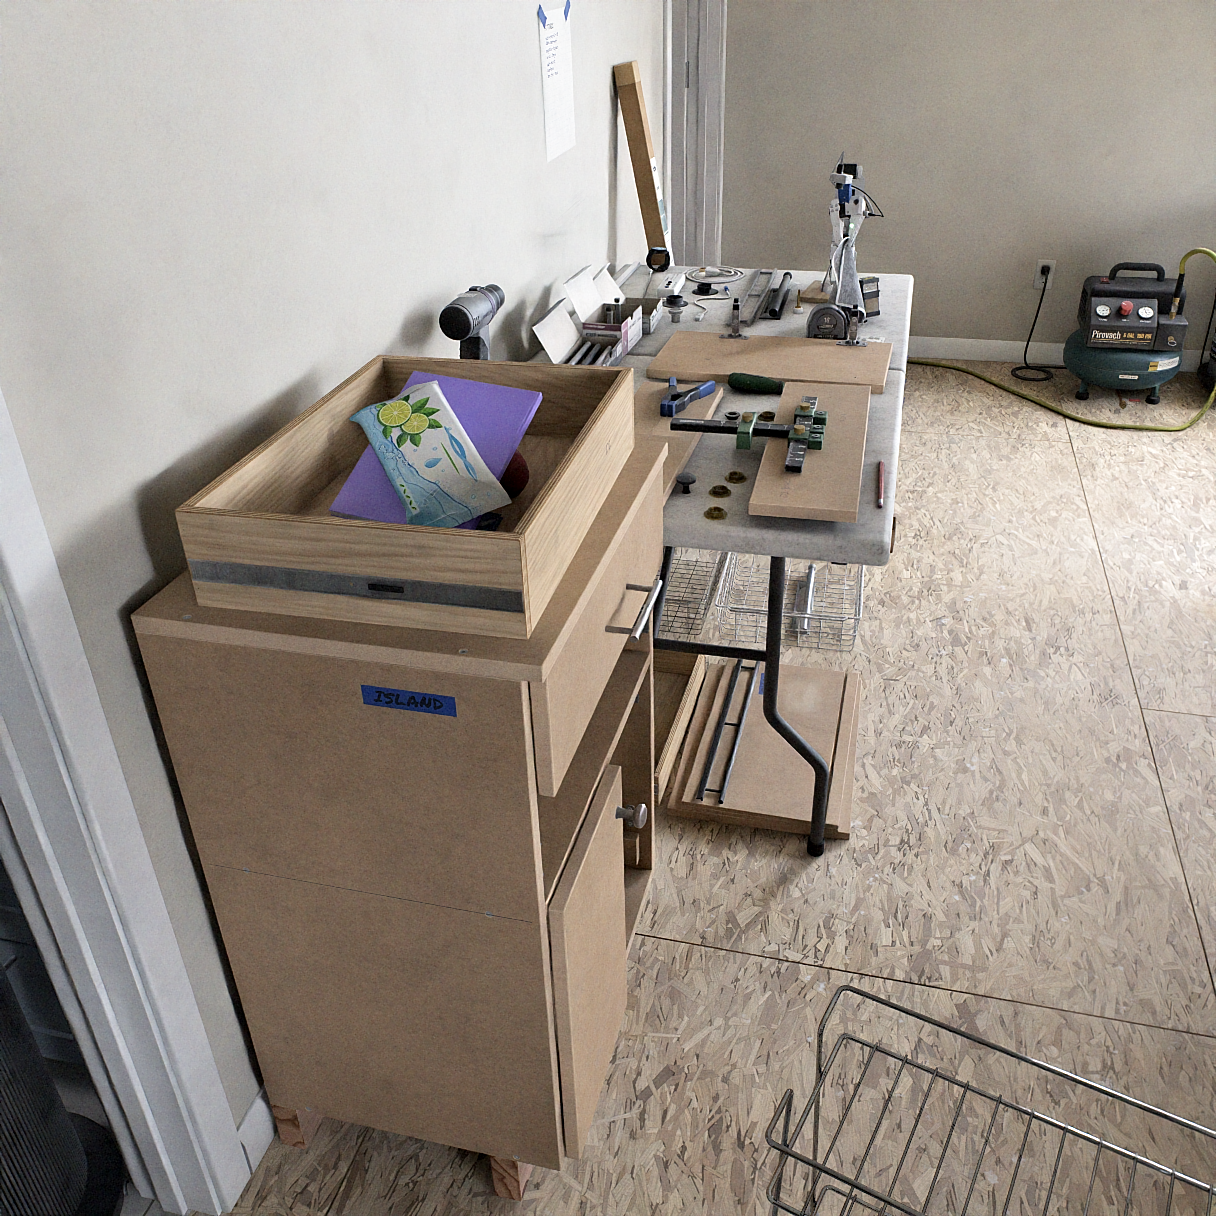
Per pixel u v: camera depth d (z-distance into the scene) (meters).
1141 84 3.879
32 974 1.492
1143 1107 1.111
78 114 1.021
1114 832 2.074
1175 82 3.851
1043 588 2.870
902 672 2.551
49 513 1.039
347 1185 1.509
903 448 3.701
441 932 1.246
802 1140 1.550
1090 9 3.807
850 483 1.602
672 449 1.778
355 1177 1.518
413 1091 1.417
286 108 1.352
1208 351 4.250
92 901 1.187
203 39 1.184
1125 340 3.842
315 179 1.435
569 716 1.145
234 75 1.244
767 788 2.149
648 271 2.870
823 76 4.116
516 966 1.243
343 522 1.045
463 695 1.062
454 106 1.835
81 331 1.054
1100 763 2.250
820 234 4.398
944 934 1.869
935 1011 1.734
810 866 2.015
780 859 2.033
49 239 1.002
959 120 4.076
